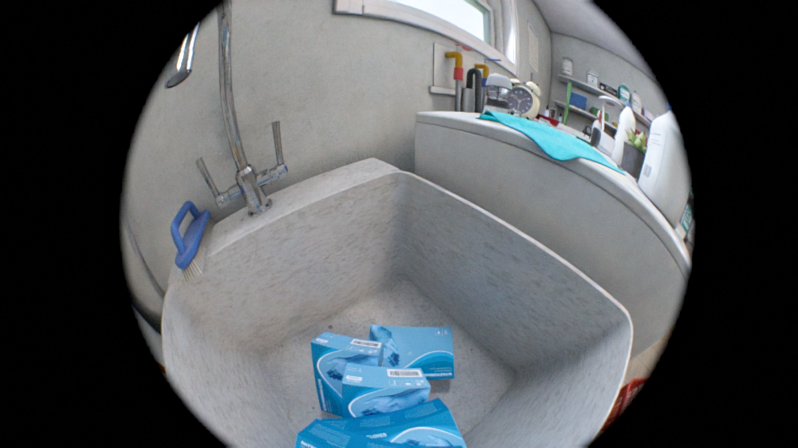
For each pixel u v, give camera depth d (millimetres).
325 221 285
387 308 429
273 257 241
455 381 275
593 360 89
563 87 1062
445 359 280
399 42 291
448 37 339
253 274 222
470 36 365
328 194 273
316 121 302
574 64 753
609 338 85
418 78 387
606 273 133
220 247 170
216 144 174
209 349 117
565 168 156
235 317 208
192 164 145
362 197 315
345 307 419
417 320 402
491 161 241
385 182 334
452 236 297
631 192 83
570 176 153
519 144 194
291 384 235
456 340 355
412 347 304
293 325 323
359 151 408
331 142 349
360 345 246
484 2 341
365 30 229
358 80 304
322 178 325
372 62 293
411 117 449
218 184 210
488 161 245
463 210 258
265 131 240
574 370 112
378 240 392
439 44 344
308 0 103
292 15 115
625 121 177
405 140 480
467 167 281
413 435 97
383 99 369
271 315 272
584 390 59
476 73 410
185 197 152
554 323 175
